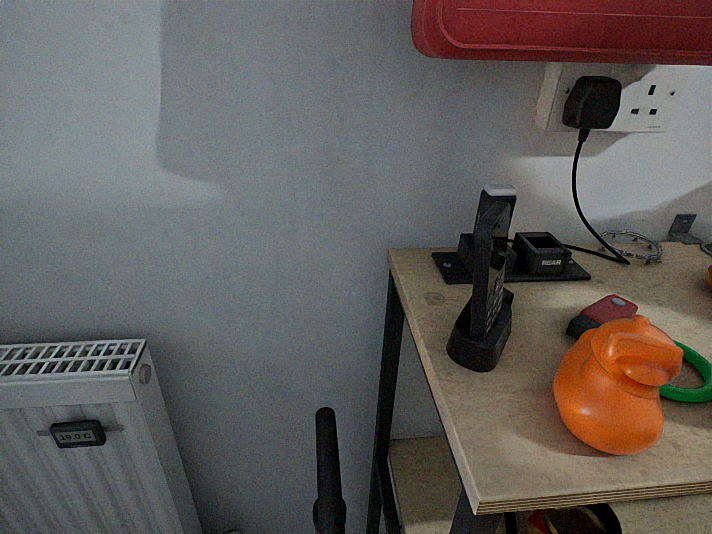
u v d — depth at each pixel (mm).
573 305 428
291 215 508
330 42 416
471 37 313
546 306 425
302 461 759
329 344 621
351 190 499
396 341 573
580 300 436
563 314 414
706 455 283
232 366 623
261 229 513
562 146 500
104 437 518
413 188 507
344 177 490
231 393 651
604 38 316
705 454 283
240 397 658
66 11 380
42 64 399
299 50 417
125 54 402
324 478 511
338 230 525
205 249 519
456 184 510
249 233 514
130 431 526
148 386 534
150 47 402
